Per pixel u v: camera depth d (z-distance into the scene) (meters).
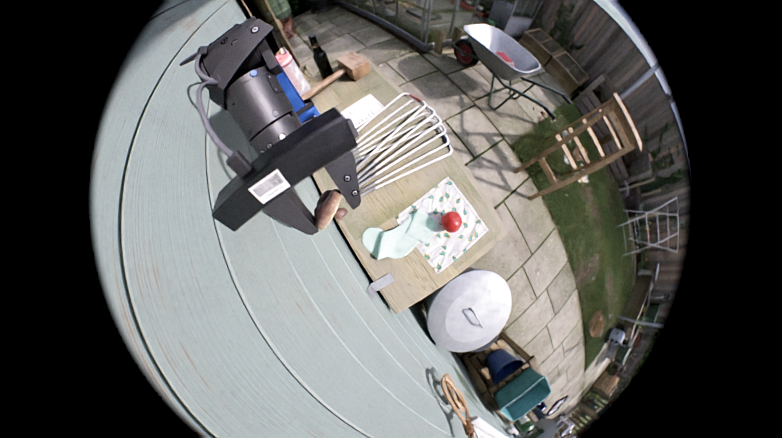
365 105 0.609
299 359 0.119
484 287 0.693
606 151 1.326
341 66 0.610
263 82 0.106
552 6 0.829
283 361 0.103
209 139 0.153
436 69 1.620
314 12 2.073
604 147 1.339
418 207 0.536
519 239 1.276
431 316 0.696
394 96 0.614
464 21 1.880
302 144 0.098
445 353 0.781
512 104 1.521
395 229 0.519
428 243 0.516
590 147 1.369
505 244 1.277
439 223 0.525
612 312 0.876
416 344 0.487
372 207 0.542
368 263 0.513
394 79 1.599
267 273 0.167
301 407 0.070
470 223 0.520
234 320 0.088
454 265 0.501
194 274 0.075
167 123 0.074
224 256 0.121
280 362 0.098
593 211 1.262
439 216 0.529
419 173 0.556
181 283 0.058
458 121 1.484
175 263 0.060
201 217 0.108
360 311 0.329
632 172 0.948
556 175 1.362
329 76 0.598
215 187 0.144
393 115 0.598
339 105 0.617
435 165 0.559
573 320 1.040
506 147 1.427
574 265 1.157
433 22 1.445
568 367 0.854
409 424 0.130
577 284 1.124
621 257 1.069
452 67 1.626
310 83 0.652
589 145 1.406
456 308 0.680
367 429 0.087
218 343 0.059
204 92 0.150
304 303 0.195
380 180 0.546
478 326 0.652
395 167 0.562
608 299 0.960
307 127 0.107
